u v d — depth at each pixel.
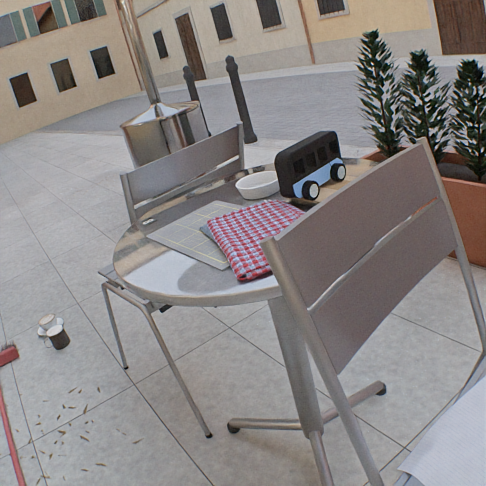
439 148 1.767
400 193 0.635
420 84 1.642
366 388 1.250
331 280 0.537
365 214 0.590
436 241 0.676
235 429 1.290
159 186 1.067
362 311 0.567
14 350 1.948
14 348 1.948
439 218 0.682
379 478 0.553
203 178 1.156
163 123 2.011
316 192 0.816
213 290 0.627
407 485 0.550
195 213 0.920
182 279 0.680
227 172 1.217
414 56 1.628
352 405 1.201
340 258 0.551
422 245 0.657
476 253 1.692
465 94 1.626
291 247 0.500
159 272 0.722
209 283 0.647
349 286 0.556
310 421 1.095
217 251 0.730
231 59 4.284
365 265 0.580
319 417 1.108
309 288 0.510
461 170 1.816
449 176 1.790
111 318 1.544
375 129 2.047
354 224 0.575
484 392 0.650
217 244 0.755
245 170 1.122
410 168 0.651
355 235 0.574
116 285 1.461
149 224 0.943
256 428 1.238
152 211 1.017
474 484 0.511
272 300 0.934
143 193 1.046
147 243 0.848
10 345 1.990
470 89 1.593
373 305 0.583
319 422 1.110
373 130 2.013
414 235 0.647
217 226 0.777
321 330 0.514
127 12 1.931
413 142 1.859
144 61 2.043
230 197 0.964
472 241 1.680
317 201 0.812
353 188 0.580
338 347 0.530
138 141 2.066
